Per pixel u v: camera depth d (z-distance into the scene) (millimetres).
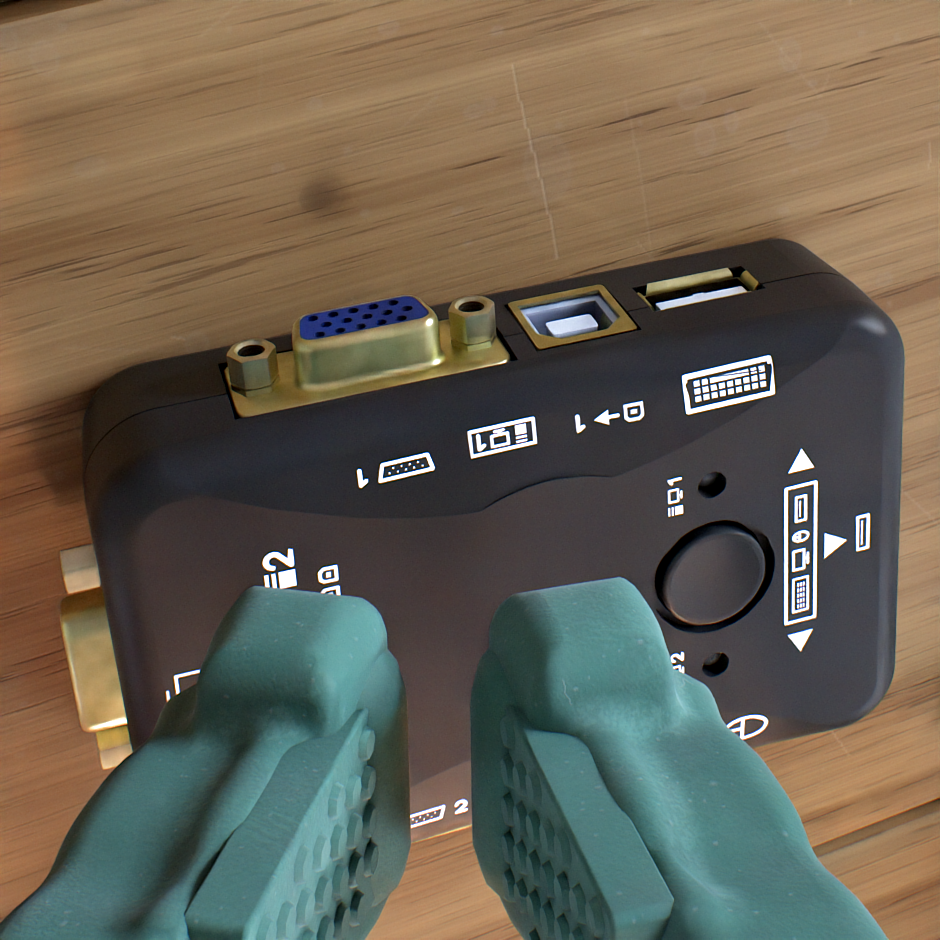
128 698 179
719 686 202
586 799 141
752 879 134
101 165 182
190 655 177
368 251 196
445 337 190
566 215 202
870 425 195
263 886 131
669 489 190
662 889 130
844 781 251
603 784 143
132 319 190
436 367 184
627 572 192
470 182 197
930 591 243
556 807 140
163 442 173
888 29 208
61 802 209
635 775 143
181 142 184
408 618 184
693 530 194
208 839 136
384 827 157
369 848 156
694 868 135
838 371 191
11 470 191
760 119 206
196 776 146
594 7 194
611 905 128
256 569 176
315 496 176
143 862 136
